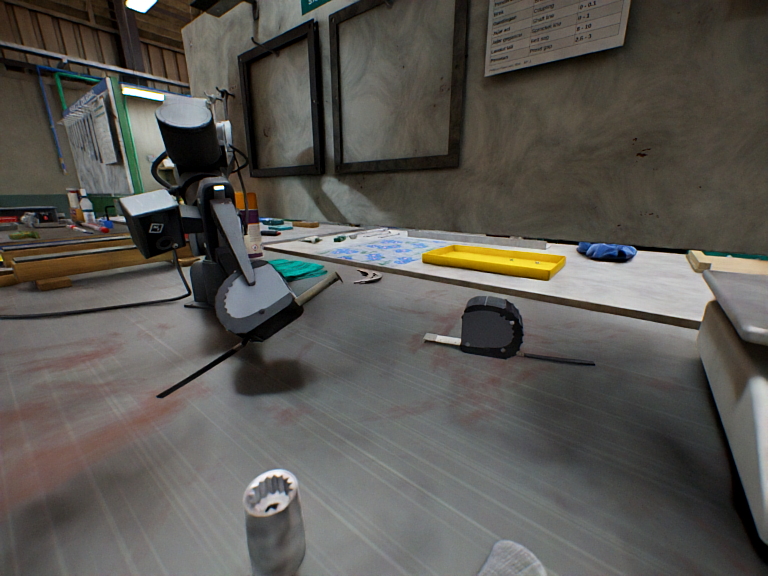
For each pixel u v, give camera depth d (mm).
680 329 479
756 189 397
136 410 310
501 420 293
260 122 973
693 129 419
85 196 2168
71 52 4139
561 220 535
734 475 235
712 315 352
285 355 412
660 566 179
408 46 633
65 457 256
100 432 282
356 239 1394
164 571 178
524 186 558
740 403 235
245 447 264
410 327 494
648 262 915
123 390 342
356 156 773
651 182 455
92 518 208
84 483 233
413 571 177
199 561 183
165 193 358
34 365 393
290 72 849
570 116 496
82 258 762
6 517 209
